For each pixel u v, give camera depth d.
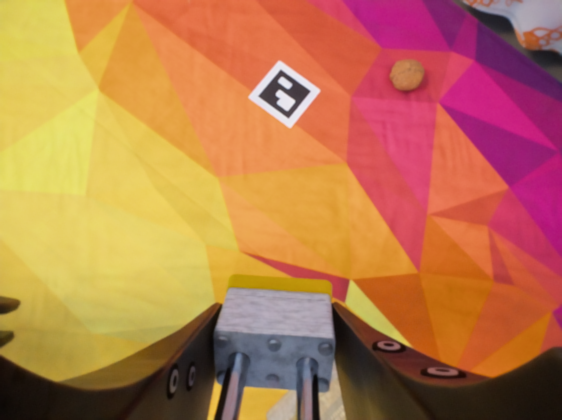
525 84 0.521
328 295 0.137
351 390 0.110
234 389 0.106
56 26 0.479
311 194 0.466
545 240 0.481
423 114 0.499
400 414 0.070
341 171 0.475
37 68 0.466
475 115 0.505
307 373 0.112
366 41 0.512
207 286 0.435
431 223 0.472
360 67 0.504
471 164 0.492
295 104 0.486
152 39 0.486
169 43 0.487
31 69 0.465
